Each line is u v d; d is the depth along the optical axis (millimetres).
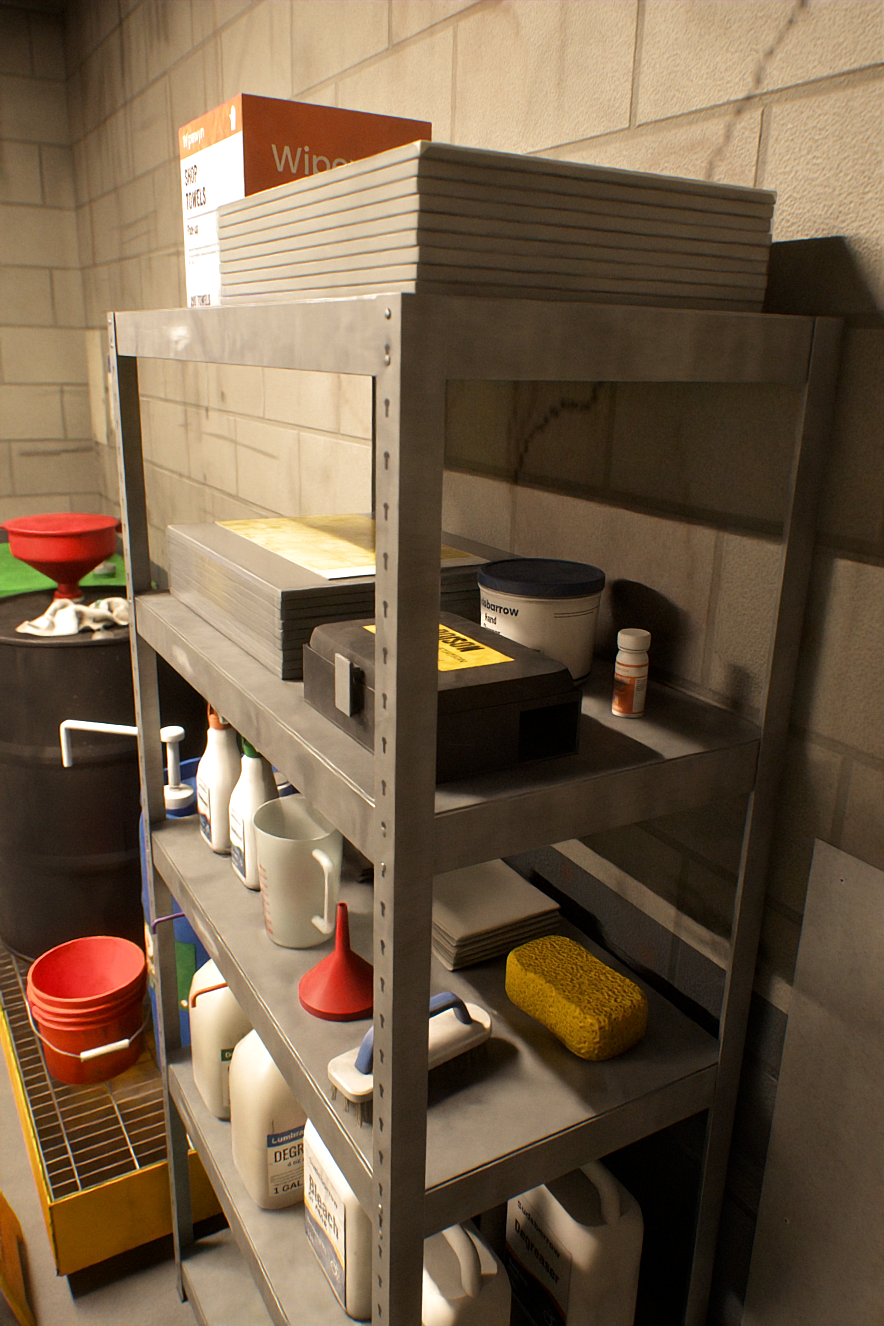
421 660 791
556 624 1131
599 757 974
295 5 1850
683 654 1183
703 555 1134
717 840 1175
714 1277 1285
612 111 1166
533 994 1208
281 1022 1202
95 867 2490
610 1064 1147
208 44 2258
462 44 1408
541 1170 1045
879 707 959
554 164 792
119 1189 1945
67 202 3597
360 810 887
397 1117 915
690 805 1004
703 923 1215
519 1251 1333
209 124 1248
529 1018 1222
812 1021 1082
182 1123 1894
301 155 1199
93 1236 1944
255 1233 1461
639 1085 1115
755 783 1043
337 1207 1305
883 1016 1000
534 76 1281
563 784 914
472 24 1381
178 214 2604
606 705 1118
